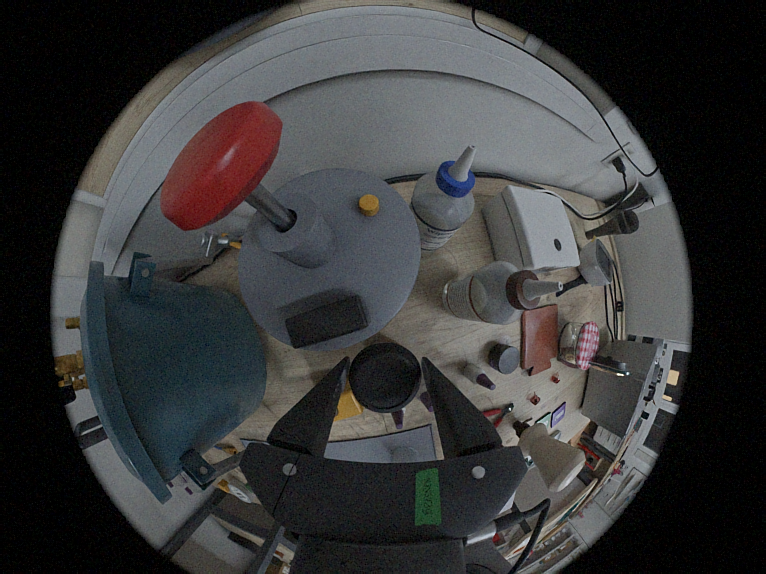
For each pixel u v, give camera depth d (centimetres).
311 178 10.7
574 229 22.2
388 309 10.7
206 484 7.3
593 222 21.2
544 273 23.5
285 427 7.7
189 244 21.1
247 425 27.3
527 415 24.2
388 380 14.9
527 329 23.2
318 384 12.2
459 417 8.3
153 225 11.4
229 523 20.3
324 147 15.3
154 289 9.7
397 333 25.2
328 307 8.3
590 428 93.0
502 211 18.8
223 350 16.0
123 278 6.2
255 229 11.0
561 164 14.5
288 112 8.9
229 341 17.4
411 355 15.4
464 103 9.3
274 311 11.0
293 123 10.5
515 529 33.6
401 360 14.6
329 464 5.5
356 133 14.1
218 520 21.0
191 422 9.3
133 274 6.1
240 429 27.5
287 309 10.9
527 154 15.6
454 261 24.5
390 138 15.7
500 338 24.4
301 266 10.3
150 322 7.8
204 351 13.3
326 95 8.2
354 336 10.9
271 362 26.4
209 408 12.0
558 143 9.8
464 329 24.7
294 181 10.8
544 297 23.6
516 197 15.6
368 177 10.5
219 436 13.6
